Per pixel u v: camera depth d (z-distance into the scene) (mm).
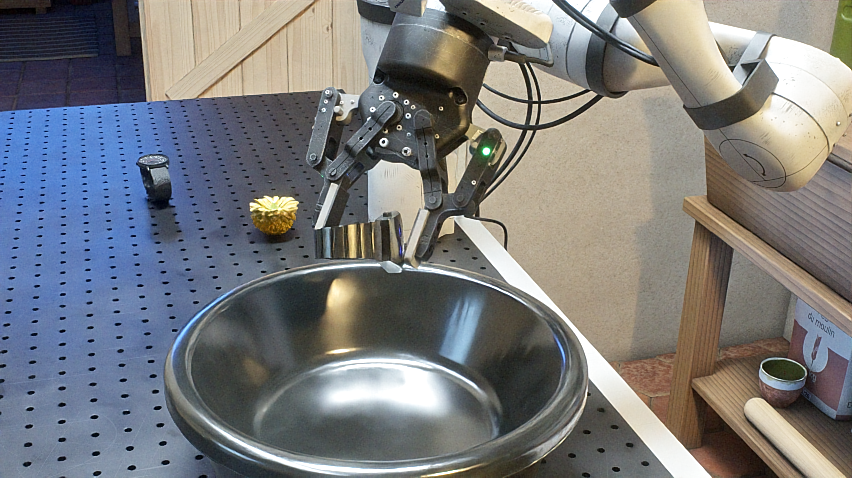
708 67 774
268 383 789
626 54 890
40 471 748
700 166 2306
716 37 856
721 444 2159
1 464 753
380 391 795
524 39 687
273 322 807
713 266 1955
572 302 2356
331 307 834
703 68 776
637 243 2343
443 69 684
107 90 4426
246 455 609
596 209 2271
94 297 998
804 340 1983
